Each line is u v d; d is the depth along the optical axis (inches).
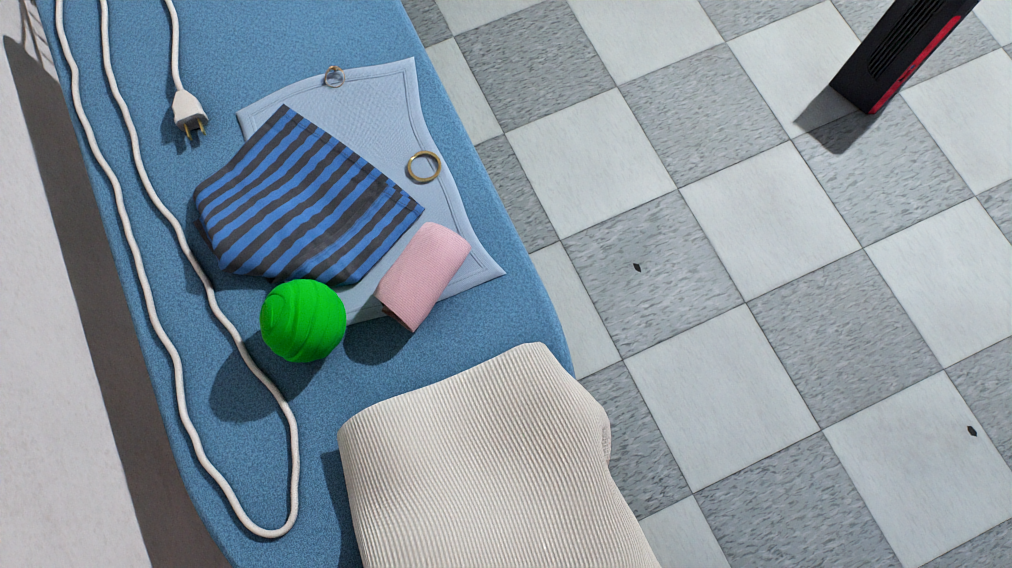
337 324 19.73
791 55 63.44
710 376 54.50
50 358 20.88
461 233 22.35
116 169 23.28
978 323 55.53
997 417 53.25
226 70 24.42
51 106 29.14
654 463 52.53
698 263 57.39
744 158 60.30
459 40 64.41
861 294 56.40
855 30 64.18
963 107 61.56
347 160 23.16
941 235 57.87
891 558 50.27
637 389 54.27
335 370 21.08
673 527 51.11
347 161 23.15
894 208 58.67
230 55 24.60
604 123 61.53
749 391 54.10
